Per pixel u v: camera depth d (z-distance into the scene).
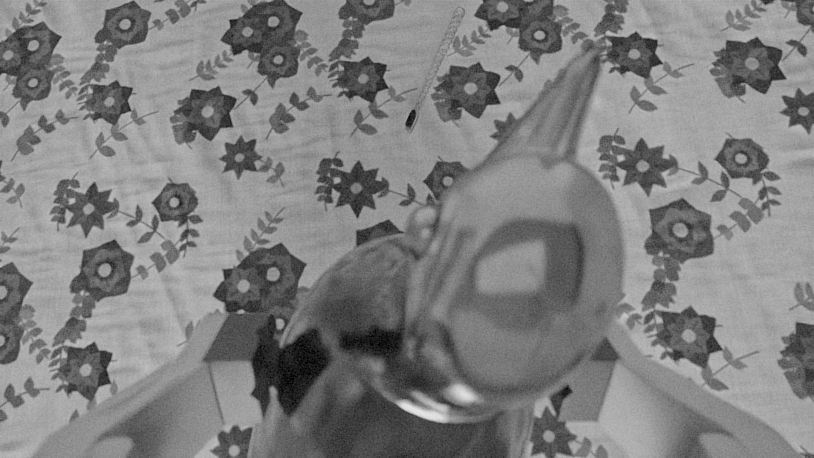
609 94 0.475
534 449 0.408
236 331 0.087
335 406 0.080
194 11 0.534
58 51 0.535
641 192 0.451
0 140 0.515
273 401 0.094
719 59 0.475
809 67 0.467
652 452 0.078
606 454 0.403
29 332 0.464
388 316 0.069
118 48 0.530
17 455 0.438
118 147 0.502
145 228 0.479
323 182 0.477
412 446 0.076
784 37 0.475
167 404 0.073
